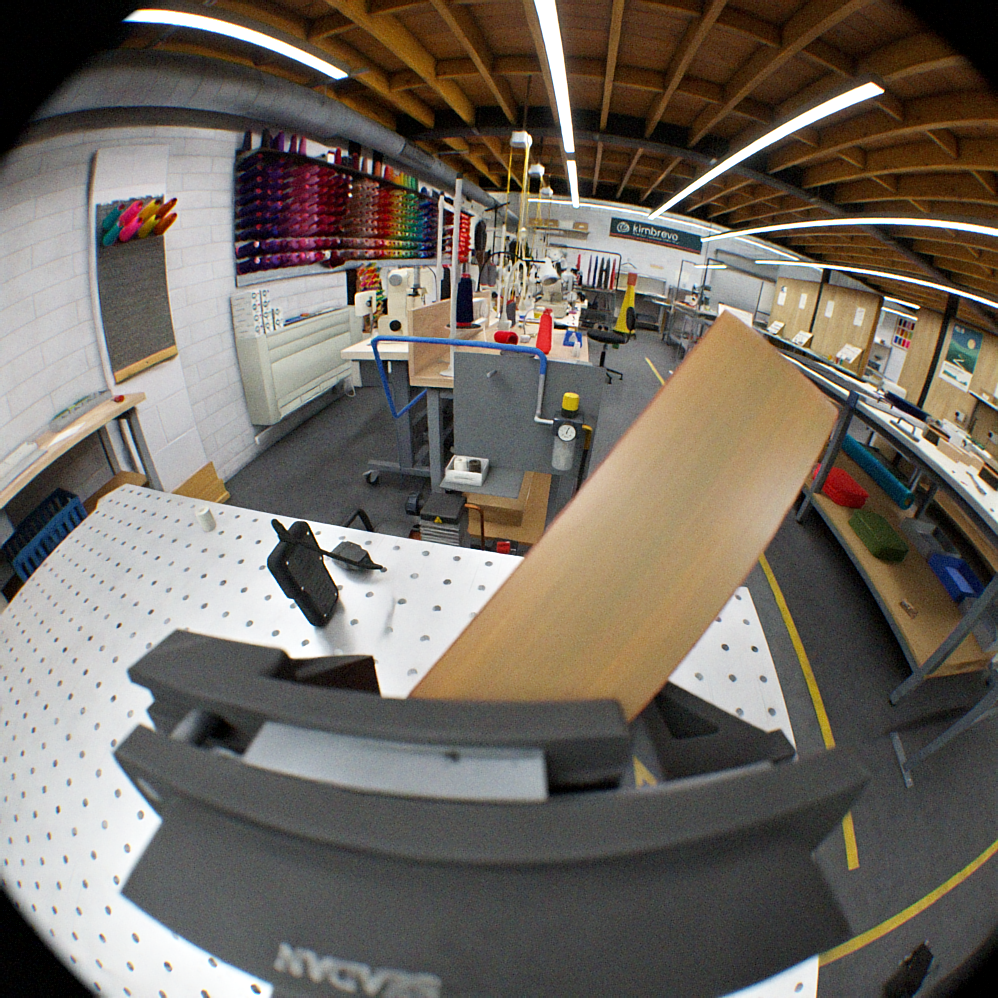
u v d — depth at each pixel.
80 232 0.488
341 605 0.483
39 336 0.512
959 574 1.398
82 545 0.467
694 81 1.165
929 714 0.959
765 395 0.076
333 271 2.512
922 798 0.672
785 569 1.730
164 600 0.427
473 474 0.891
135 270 0.869
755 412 0.076
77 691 0.256
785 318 6.118
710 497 0.075
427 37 0.939
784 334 6.211
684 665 0.450
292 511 1.787
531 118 2.159
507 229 7.737
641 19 0.689
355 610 0.479
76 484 0.894
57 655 0.276
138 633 0.369
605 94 1.446
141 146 0.499
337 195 1.993
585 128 2.172
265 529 0.587
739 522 0.075
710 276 7.665
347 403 3.020
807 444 0.075
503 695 0.075
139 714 0.281
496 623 0.076
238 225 1.395
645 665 0.073
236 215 1.349
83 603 0.368
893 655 1.253
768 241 4.389
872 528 1.530
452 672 0.076
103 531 0.513
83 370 0.811
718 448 0.076
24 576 0.486
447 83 1.485
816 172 1.717
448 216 4.270
